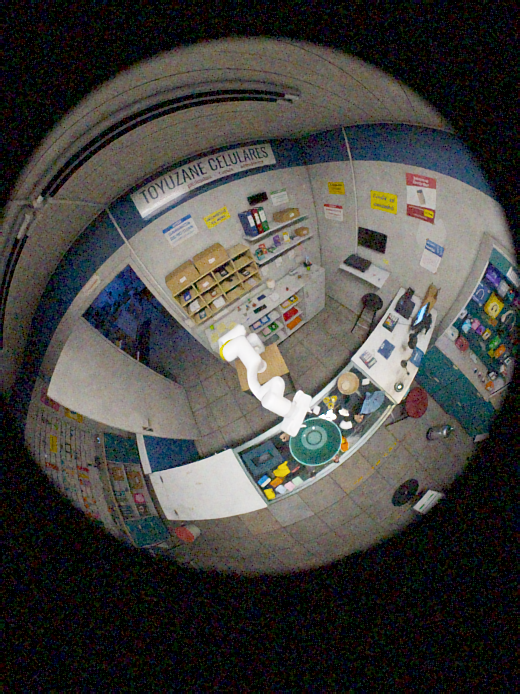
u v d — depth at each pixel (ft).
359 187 3.264
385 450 2.448
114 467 2.419
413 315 3.091
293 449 1.988
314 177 4.471
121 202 2.418
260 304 6.121
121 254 3.162
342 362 5.956
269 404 1.587
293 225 5.669
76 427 2.332
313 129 2.473
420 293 3.186
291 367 6.758
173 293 4.014
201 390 7.286
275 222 4.962
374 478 1.777
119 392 3.214
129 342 11.729
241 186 3.914
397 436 2.560
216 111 1.034
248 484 1.867
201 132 1.640
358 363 3.143
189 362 8.911
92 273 2.789
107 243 2.740
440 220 1.391
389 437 2.746
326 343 6.923
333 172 3.633
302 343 7.427
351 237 5.044
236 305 6.382
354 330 6.741
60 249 1.525
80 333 2.736
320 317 8.084
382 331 3.363
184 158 2.592
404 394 2.159
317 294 7.012
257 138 2.963
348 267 5.172
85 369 2.333
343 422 2.263
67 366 1.692
